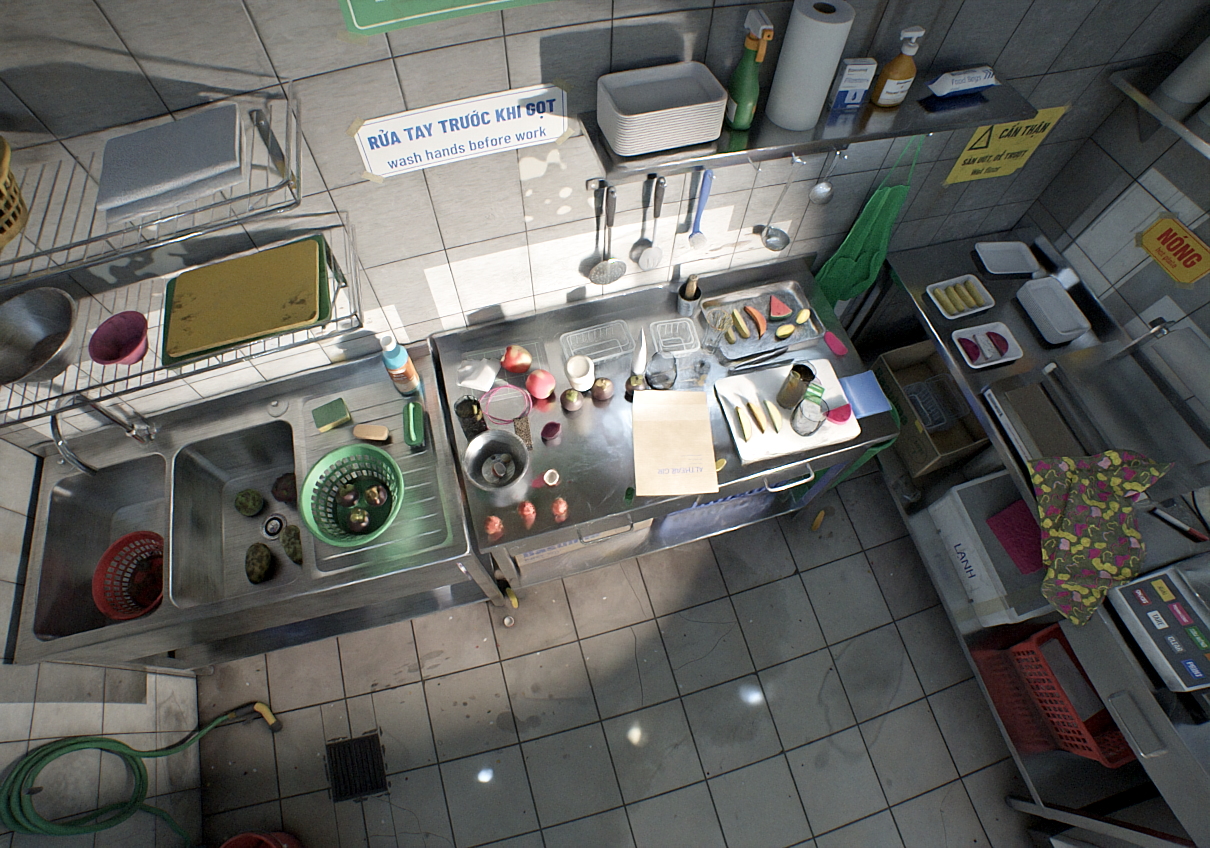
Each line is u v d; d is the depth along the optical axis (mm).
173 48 832
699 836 1871
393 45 937
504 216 1362
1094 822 1530
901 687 2065
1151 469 1359
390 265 1397
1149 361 1599
